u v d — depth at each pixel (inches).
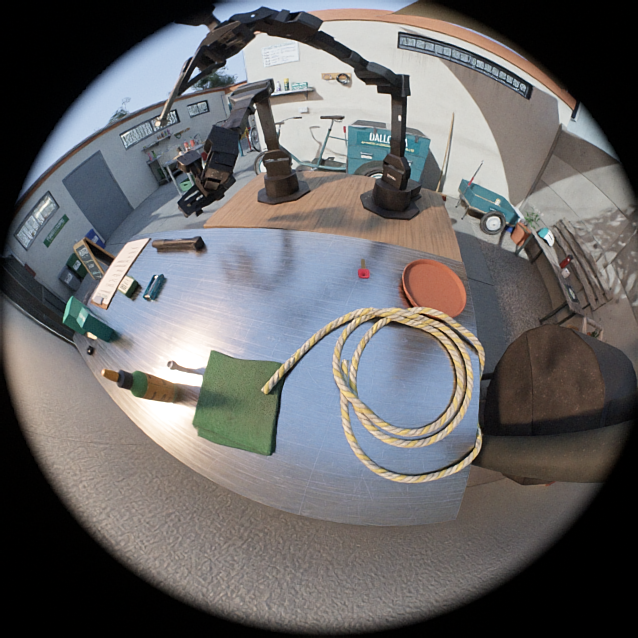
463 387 10.11
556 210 41.71
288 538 11.57
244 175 106.15
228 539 8.35
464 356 10.83
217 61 3.10
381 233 20.21
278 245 16.48
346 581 5.09
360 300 13.48
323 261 15.33
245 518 13.36
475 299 53.25
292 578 5.05
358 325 12.57
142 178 109.08
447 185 83.81
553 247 48.88
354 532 14.44
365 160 61.60
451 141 60.28
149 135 86.80
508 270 60.53
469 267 60.14
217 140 8.73
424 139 46.52
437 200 25.03
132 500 5.88
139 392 6.89
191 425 9.21
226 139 9.15
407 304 13.24
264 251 16.18
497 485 22.11
